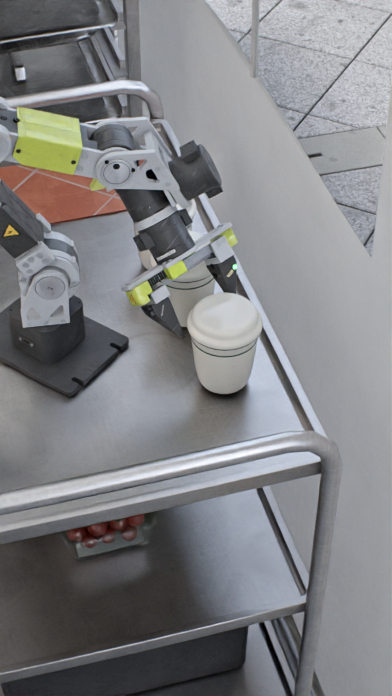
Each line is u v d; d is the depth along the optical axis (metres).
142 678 1.808
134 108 2.189
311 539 1.985
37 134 1.321
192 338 1.443
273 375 1.525
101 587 1.638
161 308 1.431
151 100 1.935
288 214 1.788
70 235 1.749
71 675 1.746
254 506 1.746
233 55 1.929
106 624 1.592
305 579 1.626
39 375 1.514
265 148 1.843
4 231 1.396
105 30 2.235
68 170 1.349
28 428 1.459
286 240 1.823
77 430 1.456
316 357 1.783
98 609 1.611
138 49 2.106
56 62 2.380
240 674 1.866
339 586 1.862
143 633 1.581
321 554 1.485
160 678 1.823
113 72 2.148
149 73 2.507
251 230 2.015
